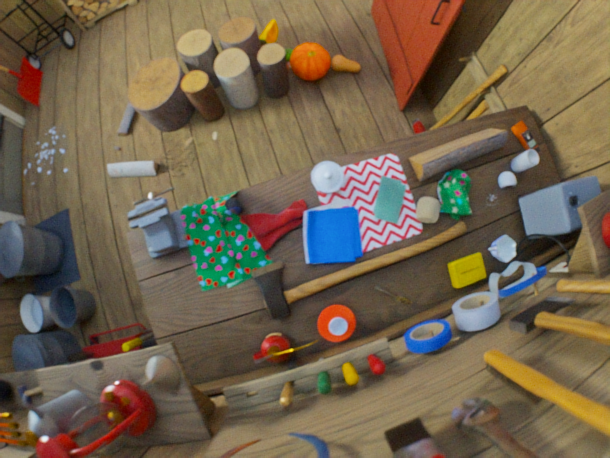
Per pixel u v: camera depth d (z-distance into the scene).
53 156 1.977
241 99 1.870
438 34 1.220
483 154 1.017
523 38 0.962
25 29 1.962
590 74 0.720
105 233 1.878
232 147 1.963
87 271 1.837
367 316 0.951
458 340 0.627
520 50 1.013
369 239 0.985
